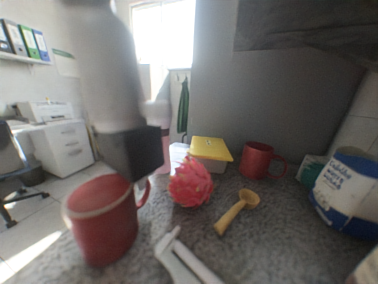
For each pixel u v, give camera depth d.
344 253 0.185
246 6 0.183
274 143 0.462
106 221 0.136
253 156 0.330
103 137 0.158
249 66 0.414
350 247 0.194
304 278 0.156
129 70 0.133
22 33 1.240
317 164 0.303
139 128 0.155
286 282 0.152
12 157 0.914
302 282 0.153
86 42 0.109
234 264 0.166
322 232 0.214
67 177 1.574
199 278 0.151
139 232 0.198
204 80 0.478
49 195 1.271
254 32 0.251
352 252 0.187
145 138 0.145
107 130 0.140
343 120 0.379
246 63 0.415
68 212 0.128
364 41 0.262
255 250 0.183
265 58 0.393
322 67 0.355
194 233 0.201
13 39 1.190
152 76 1.321
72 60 1.855
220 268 0.161
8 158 0.899
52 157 1.434
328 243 0.197
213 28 0.416
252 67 0.412
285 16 0.199
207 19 0.414
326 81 0.361
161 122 0.299
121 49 0.122
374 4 0.167
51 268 0.153
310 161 0.322
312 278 0.157
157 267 0.159
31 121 1.435
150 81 1.322
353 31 0.224
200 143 0.426
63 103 1.590
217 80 0.462
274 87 0.409
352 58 0.228
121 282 0.145
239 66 0.424
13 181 1.457
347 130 0.354
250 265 0.166
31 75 1.502
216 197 0.278
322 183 0.249
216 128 0.522
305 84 0.379
